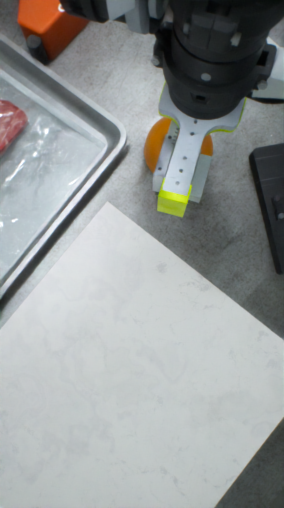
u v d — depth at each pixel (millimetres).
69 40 398
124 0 169
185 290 382
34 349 377
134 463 368
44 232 383
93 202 390
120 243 386
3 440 370
